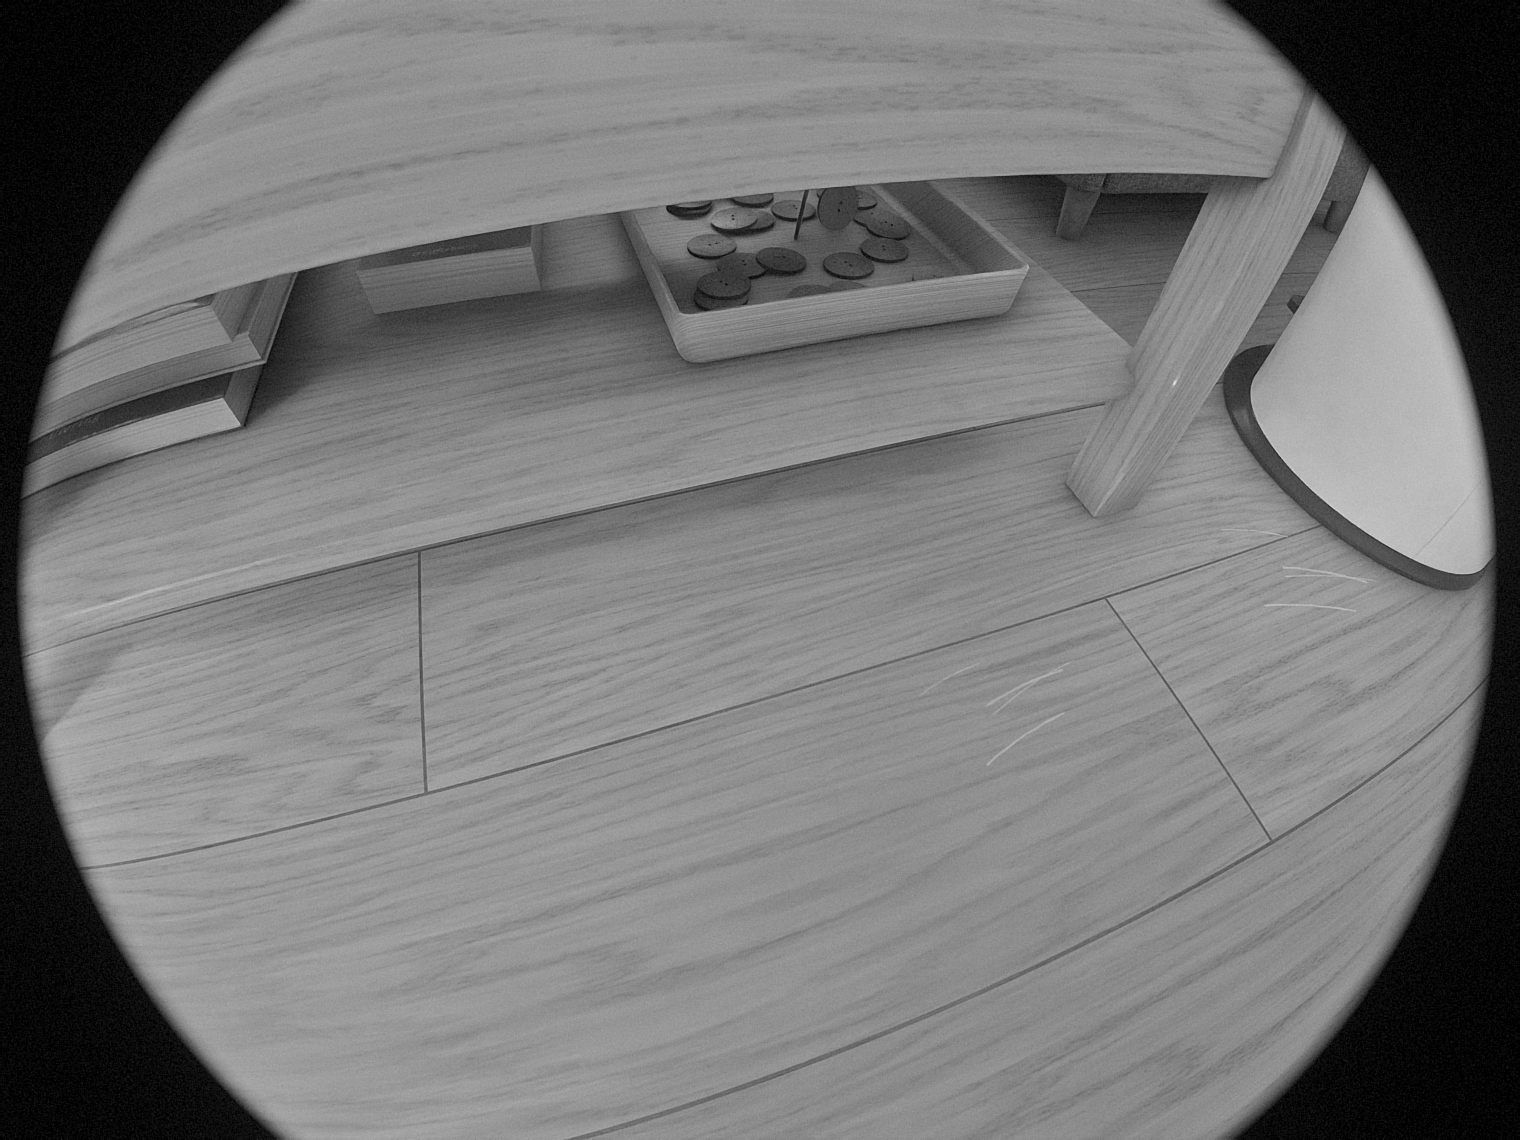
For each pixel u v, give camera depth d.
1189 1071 0.280
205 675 0.401
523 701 0.400
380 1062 0.278
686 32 0.184
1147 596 0.461
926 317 0.443
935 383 0.414
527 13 0.167
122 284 0.176
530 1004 0.300
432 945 0.314
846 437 0.385
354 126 0.174
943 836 0.357
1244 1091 0.269
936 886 0.340
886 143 0.232
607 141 0.203
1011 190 0.907
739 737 0.390
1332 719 0.400
